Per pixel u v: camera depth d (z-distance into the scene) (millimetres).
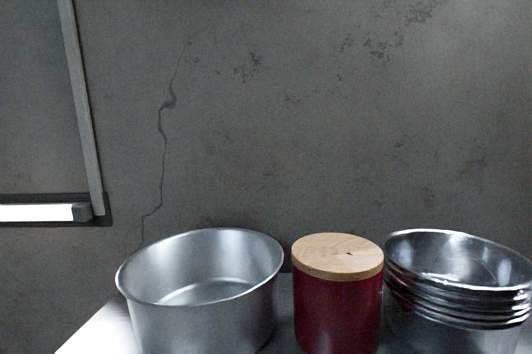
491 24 415
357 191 484
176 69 471
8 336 620
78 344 367
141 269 406
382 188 478
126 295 301
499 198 464
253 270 475
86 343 368
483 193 465
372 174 475
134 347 357
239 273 491
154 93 482
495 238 478
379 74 443
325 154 476
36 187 540
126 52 473
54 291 584
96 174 512
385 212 486
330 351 309
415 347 325
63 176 530
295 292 334
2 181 544
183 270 476
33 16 475
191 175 506
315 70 451
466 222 477
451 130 450
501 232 475
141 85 482
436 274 421
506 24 414
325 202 493
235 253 488
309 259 317
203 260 490
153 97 484
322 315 304
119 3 458
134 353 348
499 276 359
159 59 470
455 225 479
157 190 518
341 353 306
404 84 443
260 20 444
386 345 343
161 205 523
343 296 291
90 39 474
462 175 462
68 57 473
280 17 440
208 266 494
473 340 289
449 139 453
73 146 516
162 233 534
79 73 477
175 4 451
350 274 286
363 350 309
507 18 412
